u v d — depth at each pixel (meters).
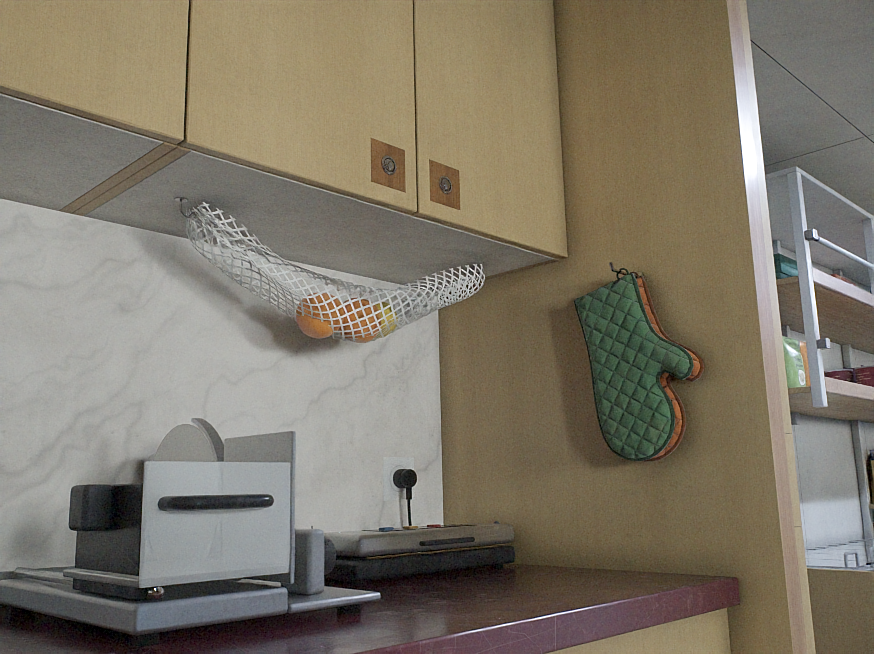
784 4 1.771
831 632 2.211
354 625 0.855
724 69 1.332
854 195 2.968
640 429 1.286
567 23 1.580
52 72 0.873
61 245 1.194
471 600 1.026
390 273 1.584
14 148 0.981
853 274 3.620
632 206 1.426
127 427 1.222
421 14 1.319
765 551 1.193
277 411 1.414
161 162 1.033
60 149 0.987
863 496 3.347
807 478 3.013
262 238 1.349
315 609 0.886
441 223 1.299
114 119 0.917
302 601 0.884
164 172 1.065
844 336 3.273
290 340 1.456
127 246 1.266
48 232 1.184
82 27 0.905
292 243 1.380
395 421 1.604
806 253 2.351
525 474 1.521
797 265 2.364
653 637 1.070
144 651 0.738
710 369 1.287
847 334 3.229
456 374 1.678
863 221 2.862
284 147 1.080
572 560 1.426
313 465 1.450
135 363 1.246
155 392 1.262
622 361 1.324
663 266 1.368
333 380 1.511
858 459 3.377
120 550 0.796
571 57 1.563
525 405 1.541
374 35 1.234
